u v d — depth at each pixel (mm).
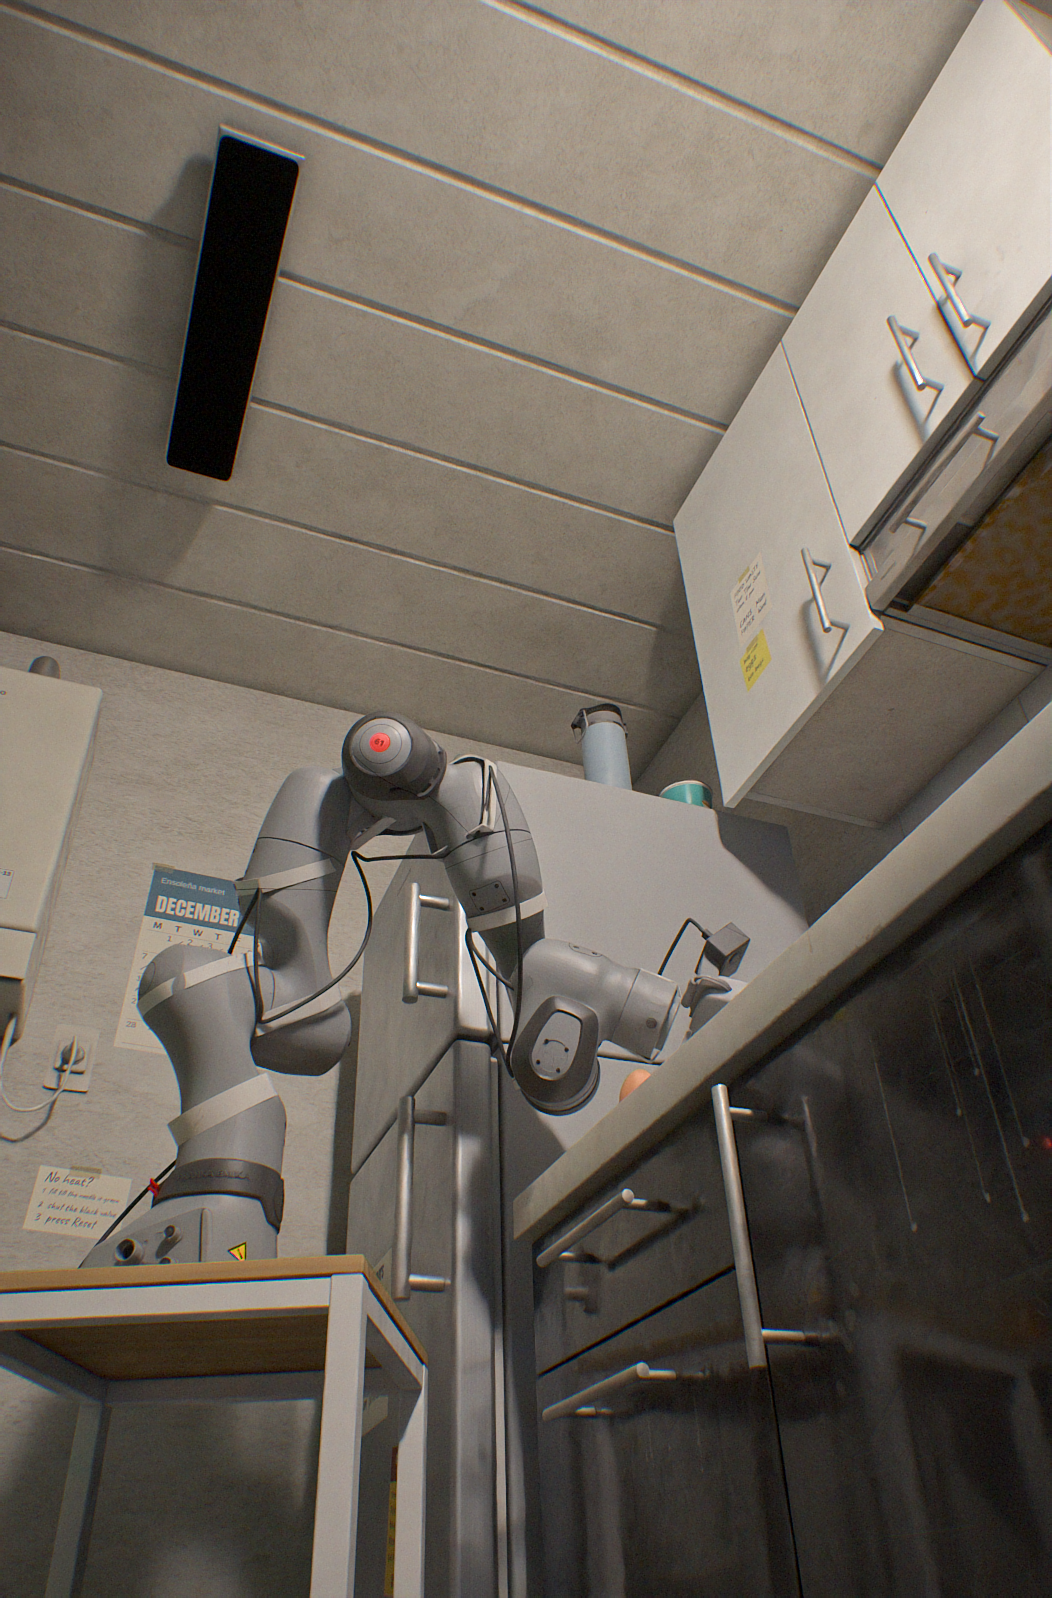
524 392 2044
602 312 1927
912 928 744
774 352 1941
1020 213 1362
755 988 876
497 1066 1447
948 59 1588
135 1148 1925
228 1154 1129
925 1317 659
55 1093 1856
